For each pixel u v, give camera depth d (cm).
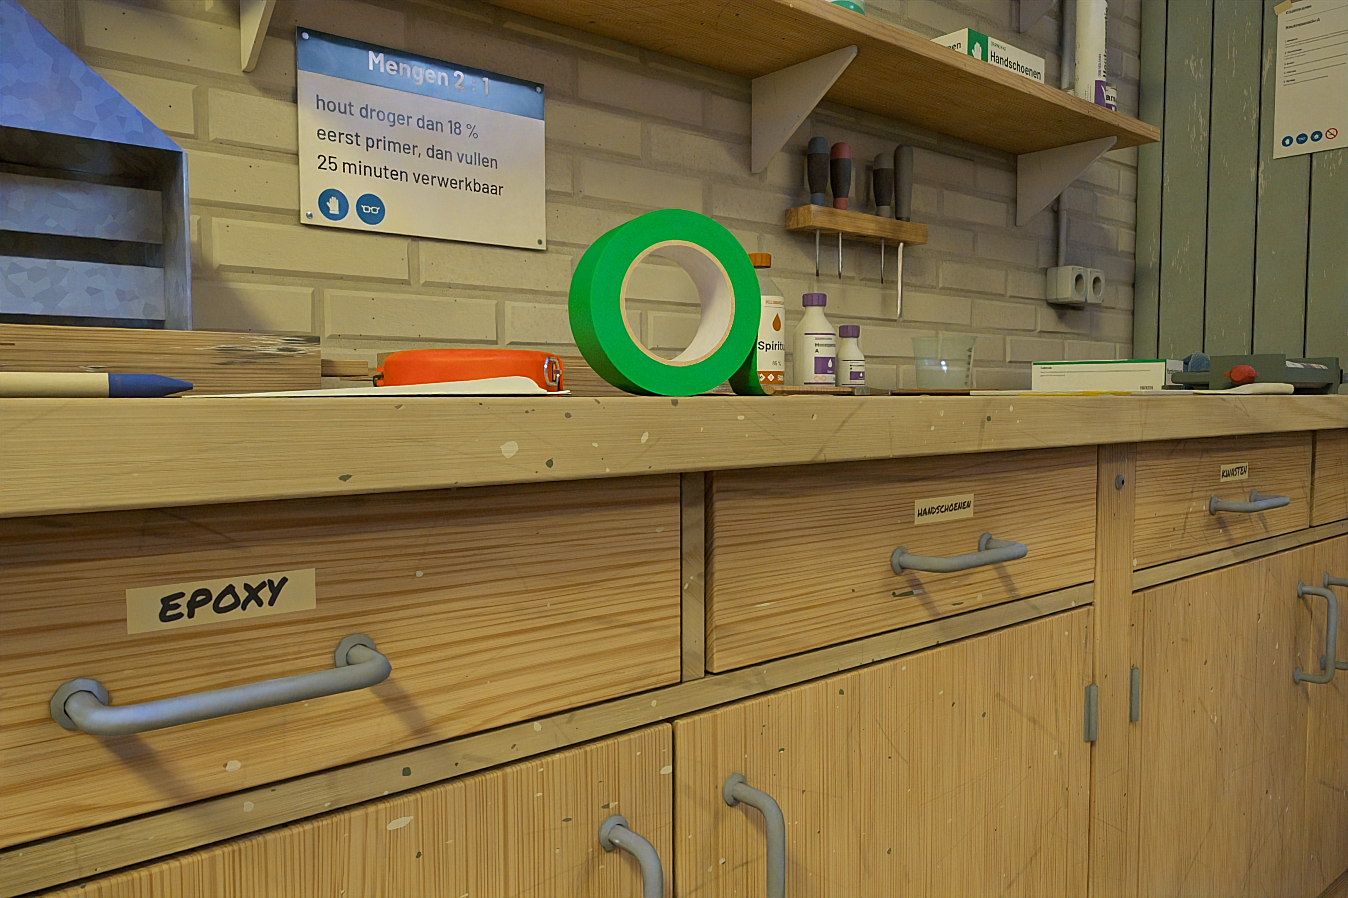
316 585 44.2
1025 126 168.9
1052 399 76.1
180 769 40.9
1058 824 88.1
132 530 39.4
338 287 106.4
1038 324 197.2
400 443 42.0
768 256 132.4
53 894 38.4
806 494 64.8
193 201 96.6
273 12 100.6
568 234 124.5
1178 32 212.2
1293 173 196.7
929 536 73.7
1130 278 220.9
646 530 56.3
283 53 101.3
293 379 70.0
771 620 63.2
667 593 57.5
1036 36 192.0
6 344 59.1
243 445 37.9
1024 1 186.9
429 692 48.0
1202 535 105.1
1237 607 112.1
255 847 43.0
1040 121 165.8
